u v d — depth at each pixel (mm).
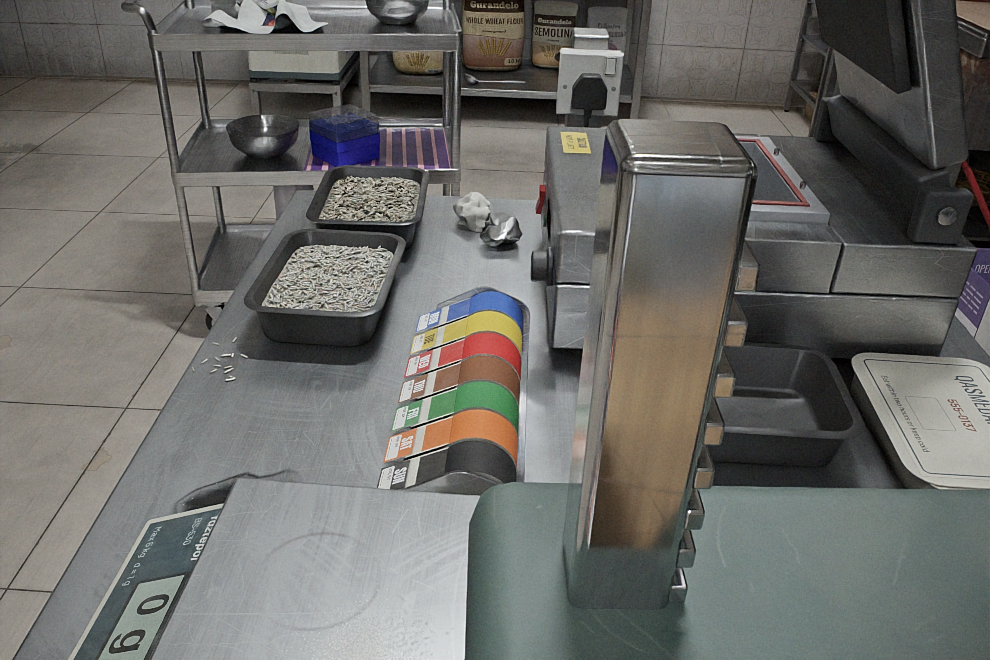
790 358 763
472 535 149
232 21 2105
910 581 136
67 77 4737
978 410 712
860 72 840
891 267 750
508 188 3495
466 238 1038
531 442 704
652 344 104
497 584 134
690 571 136
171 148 2110
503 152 3867
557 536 142
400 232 975
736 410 749
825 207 807
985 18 2216
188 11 2298
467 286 932
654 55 4591
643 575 125
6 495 1854
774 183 864
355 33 2116
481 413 622
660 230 96
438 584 483
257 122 2389
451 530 520
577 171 864
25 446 1999
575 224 751
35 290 2643
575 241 741
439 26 2216
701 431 111
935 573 137
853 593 133
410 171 1112
